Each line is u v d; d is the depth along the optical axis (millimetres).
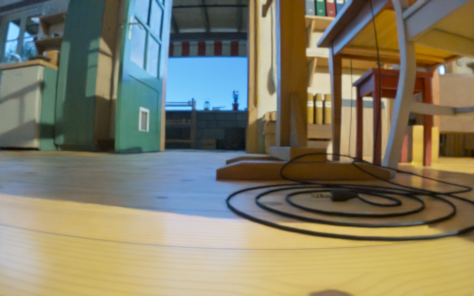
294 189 481
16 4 2859
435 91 1533
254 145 2815
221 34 5544
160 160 1312
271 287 136
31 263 138
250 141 2816
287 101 800
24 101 2271
